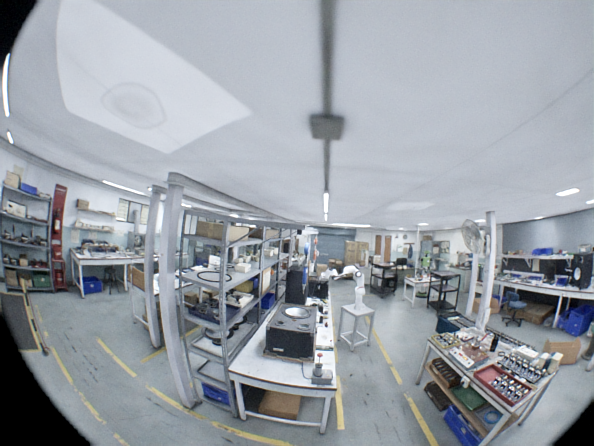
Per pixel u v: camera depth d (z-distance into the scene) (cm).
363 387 140.0
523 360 47.8
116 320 123.4
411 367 166.8
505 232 363.7
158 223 407.4
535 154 39.9
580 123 15.0
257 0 16.3
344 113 44.6
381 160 71.5
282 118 48.6
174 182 107.8
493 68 19.9
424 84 30.2
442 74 26.3
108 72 19.2
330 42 23.5
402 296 500.0
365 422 83.0
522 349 59.5
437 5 13.8
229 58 27.1
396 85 32.4
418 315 346.6
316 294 294.4
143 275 163.2
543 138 30.3
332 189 127.0
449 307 325.0
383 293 500.7
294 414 88.9
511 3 7.1
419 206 167.8
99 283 158.7
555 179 52.0
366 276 626.8
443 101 33.5
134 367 71.5
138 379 59.8
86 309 89.8
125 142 58.3
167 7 12.7
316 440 61.9
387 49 24.2
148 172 115.3
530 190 78.3
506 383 37.8
